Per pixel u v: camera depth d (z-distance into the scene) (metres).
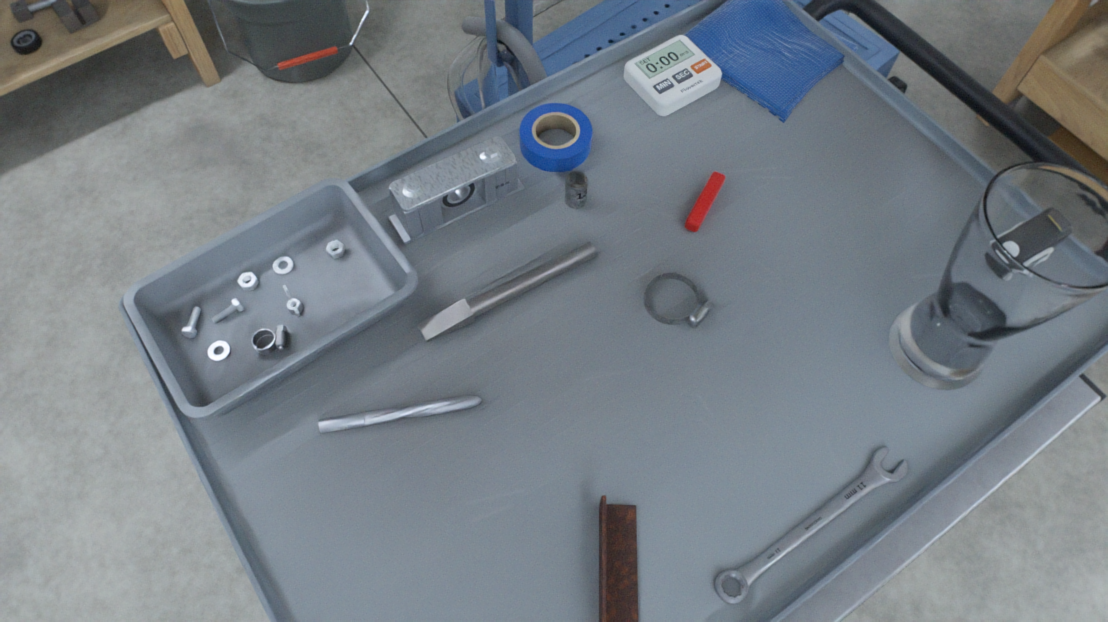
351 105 1.851
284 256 0.630
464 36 1.957
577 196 0.638
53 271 1.638
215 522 1.389
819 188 0.662
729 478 0.544
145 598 1.327
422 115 1.835
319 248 0.633
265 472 0.548
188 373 0.577
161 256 1.654
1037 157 0.685
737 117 0.699
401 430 0.562
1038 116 1.830
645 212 0.650
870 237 0.638
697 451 0.553
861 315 0.604
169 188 1.739
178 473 1.431
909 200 0.655
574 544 0.523
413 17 1.991
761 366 0.584
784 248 0.633
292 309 0.598
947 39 1.951
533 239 0.638
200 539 1.375
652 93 0.691
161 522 1.389
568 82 0.719
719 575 0.508
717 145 0.684
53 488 1.418
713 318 0.603
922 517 0.553
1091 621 1.299
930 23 1.978
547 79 0.703
